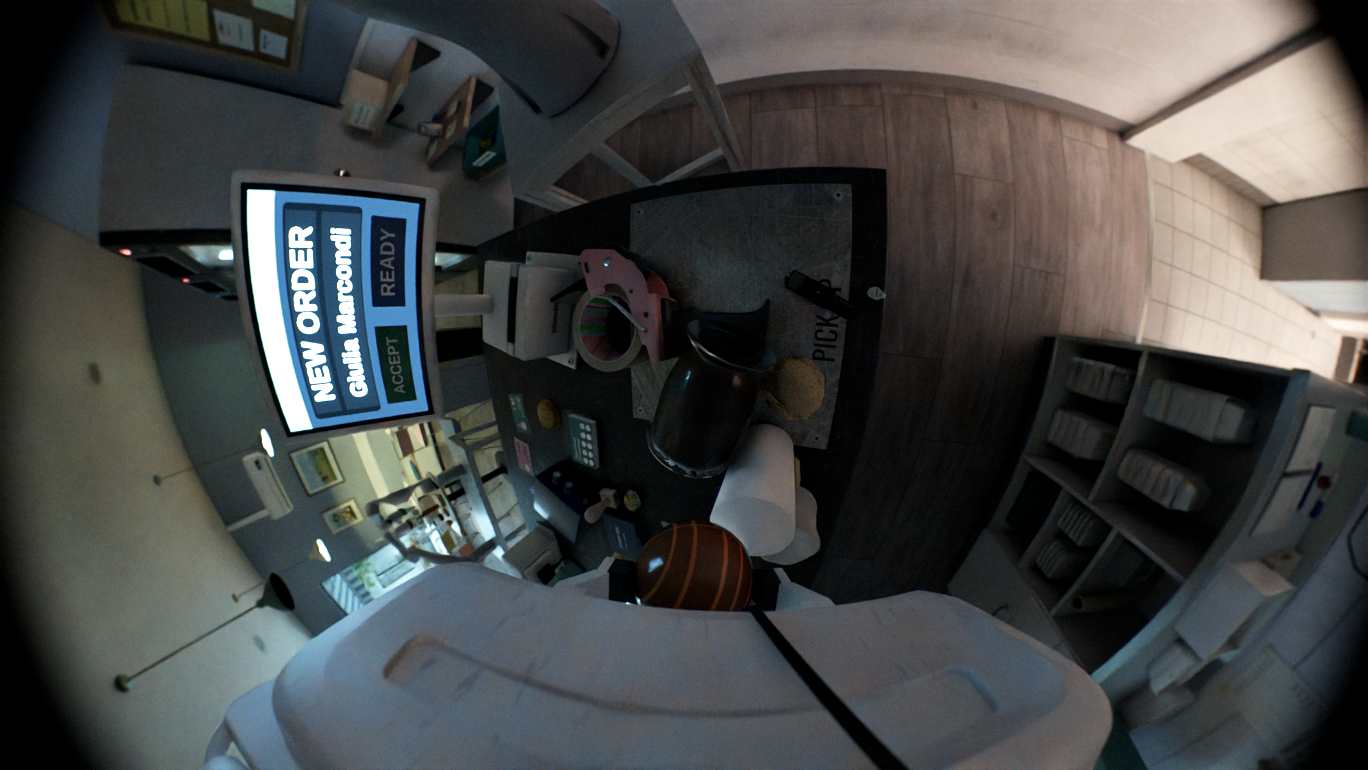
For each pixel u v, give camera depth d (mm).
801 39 557
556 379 409
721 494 202
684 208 269
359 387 160
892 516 1102
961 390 871
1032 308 666
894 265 879
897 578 1151
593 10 204
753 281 264
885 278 217
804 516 248
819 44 563
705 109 350
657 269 299
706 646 54
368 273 142
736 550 108
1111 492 325
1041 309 648
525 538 535
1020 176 550
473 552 1549
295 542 1368
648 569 100
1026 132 473
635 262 266
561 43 215
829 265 233
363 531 2306
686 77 276
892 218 833
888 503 1098
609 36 241
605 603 69
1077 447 484
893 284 900
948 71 484
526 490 550
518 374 449
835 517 291
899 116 688
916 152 713
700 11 485
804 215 228
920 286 857
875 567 1191
